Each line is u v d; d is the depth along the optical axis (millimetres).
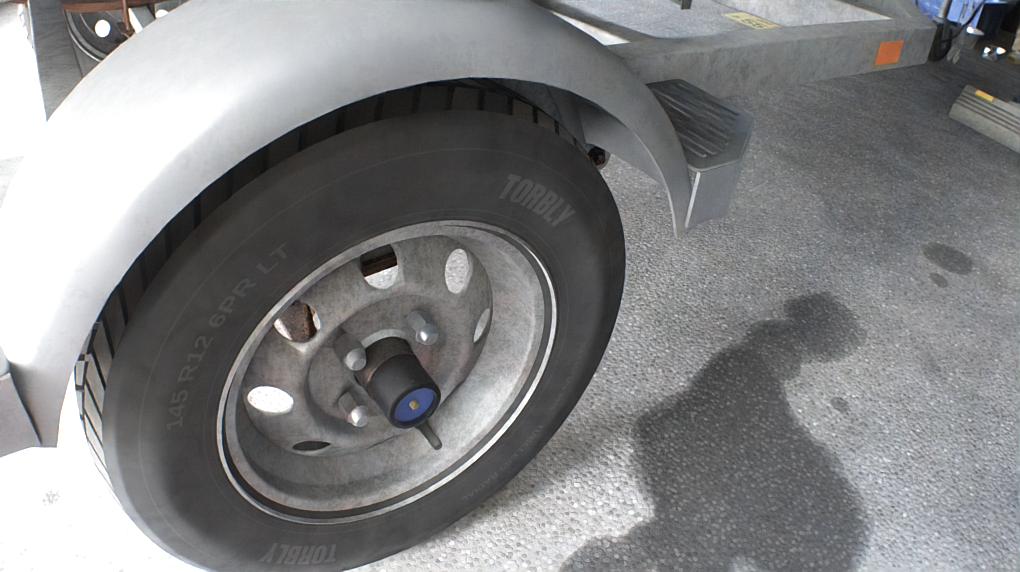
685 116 775
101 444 504
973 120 2129
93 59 1588
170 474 537
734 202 1551
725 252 1387
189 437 534
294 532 672
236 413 612
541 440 819
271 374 610
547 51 502
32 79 1835
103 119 419
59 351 407
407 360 649
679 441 990
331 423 680
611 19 2589
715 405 1051
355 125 489
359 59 426
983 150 1997
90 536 776
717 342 1168
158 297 462
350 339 632
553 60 509
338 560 725
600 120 789
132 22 1520
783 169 1711
